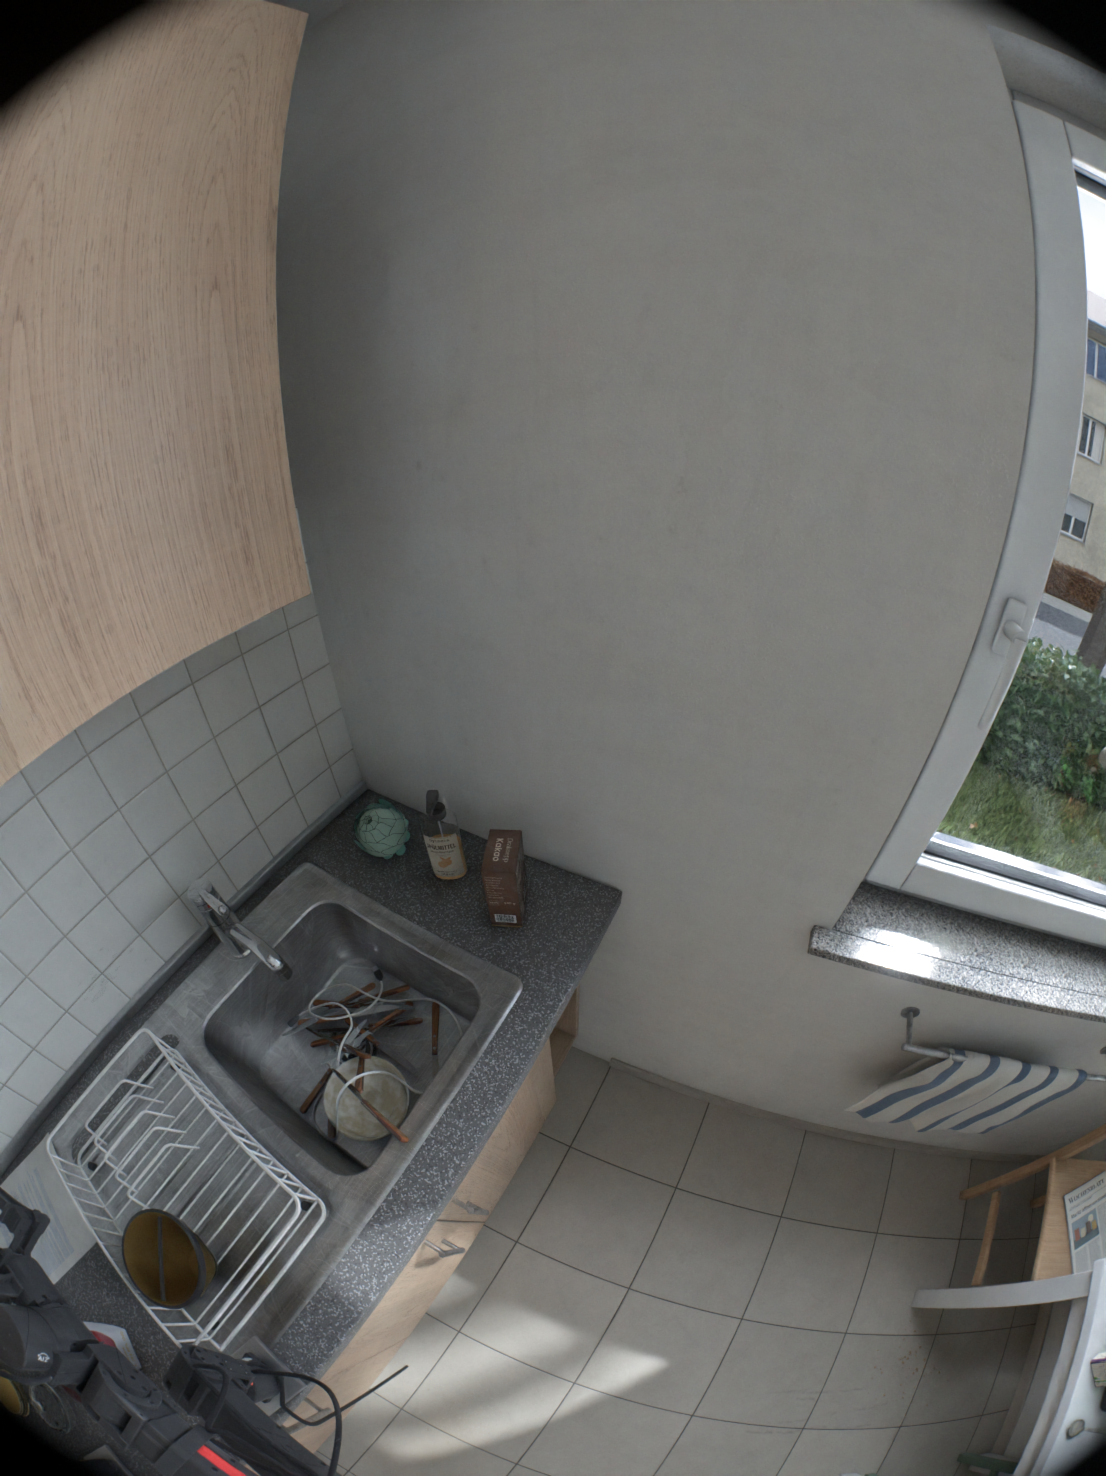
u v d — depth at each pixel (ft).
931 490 1.062
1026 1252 1.711
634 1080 4.259
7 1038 0.983
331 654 2.725
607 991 3.490
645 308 1.107
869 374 0.958
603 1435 1.269
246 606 1.216
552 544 1.745
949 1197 2.635
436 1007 2.581
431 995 2.614
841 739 1.649
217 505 1.008
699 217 0.844
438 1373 1.739
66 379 0.457
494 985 2.194
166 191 0.329
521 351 1.339
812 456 1.186
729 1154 3.553
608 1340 2.120
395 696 2.653
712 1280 2.537
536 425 1.493
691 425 1.292
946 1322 1.487
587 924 2.502
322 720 2.854
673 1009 3.241
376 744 3.009
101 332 0.467
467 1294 2.451
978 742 1.644
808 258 0.811
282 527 1.236
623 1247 2.879
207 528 1.007
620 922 2.884
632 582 1.698
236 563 1.135
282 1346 0.681
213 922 1.968
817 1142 3.514
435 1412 1.375
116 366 0.556
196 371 0.759
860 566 1.302
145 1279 0.591
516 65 0.506
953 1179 2.781
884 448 1.066
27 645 0.627
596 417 1.397
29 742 0.679
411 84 0.585
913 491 1.093
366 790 3.337
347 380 1.639
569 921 2.517
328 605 2.498
